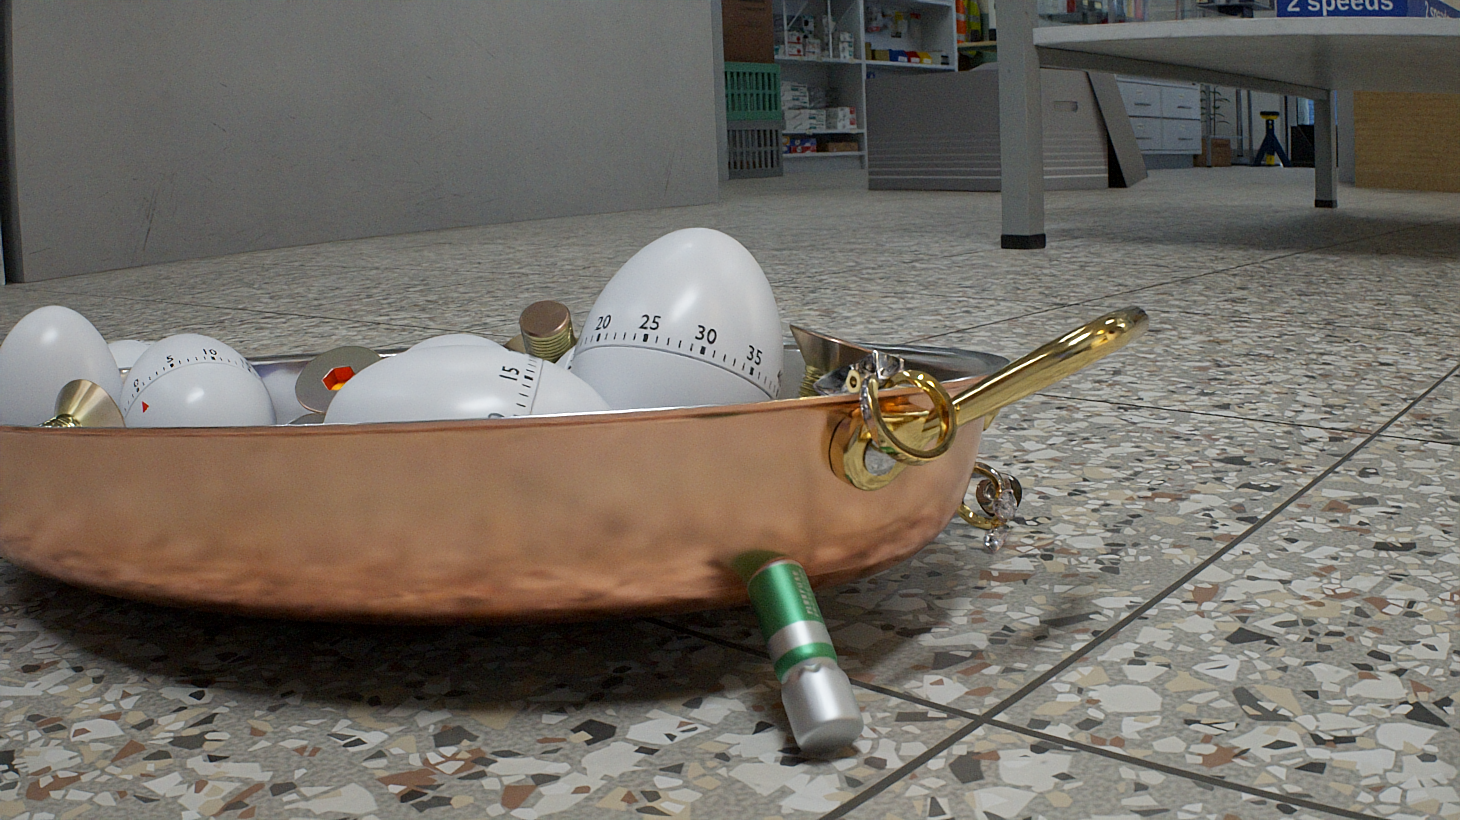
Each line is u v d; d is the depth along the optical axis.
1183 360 0.641
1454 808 0.190
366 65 2.164
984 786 0.220
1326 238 1.453
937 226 1.772
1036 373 0.245
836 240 1.562
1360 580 0.307
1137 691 0.255
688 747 0.242
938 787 0.221
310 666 0.286
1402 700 0.236
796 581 0.250
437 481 0.233
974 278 1.068
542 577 0.242
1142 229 1.626
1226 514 0.373
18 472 0.266
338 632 0.308
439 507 0.235
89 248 1.828
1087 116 3.056
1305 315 0.793
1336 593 0.300
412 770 0.234
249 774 0.231
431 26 2.253
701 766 0.234
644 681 0.275
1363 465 0.418
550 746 0.244
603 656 0.290
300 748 0.243
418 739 0.248
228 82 1.972
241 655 0.293
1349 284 0.966
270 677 0.280
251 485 0.238
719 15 4.977
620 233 1.895
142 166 1.879
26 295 1.505
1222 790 0.210
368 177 2.199
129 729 0.250
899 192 3.153
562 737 0.248
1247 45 1.252
